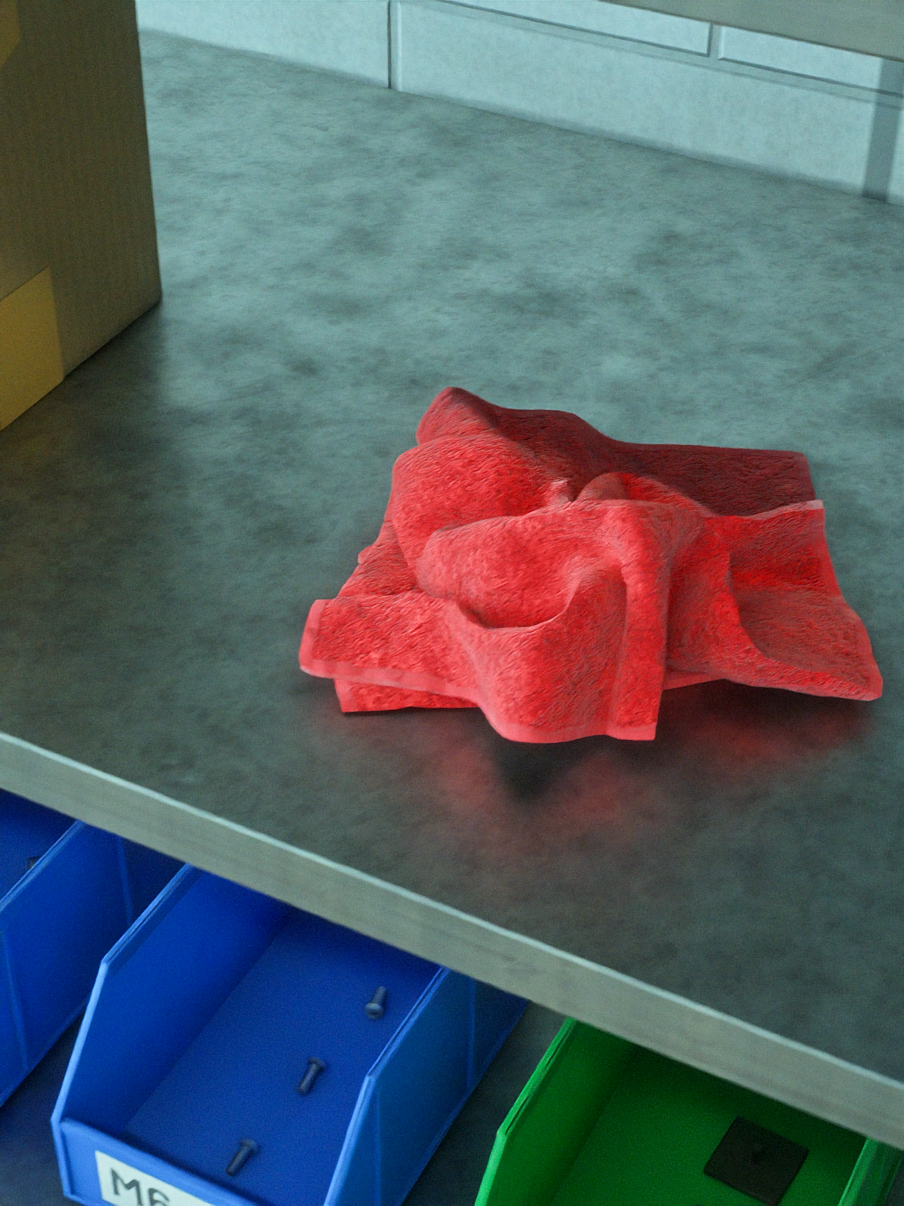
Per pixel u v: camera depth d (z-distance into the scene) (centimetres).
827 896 68.3
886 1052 63.1
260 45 124.1
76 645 78.5
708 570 75.2
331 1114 102.9
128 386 93.3
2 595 80.9
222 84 119.8
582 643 71.8
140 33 125.7
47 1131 102.9
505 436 85.7
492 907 67.8
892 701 76.3
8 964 99.9
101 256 93.6
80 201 90.7
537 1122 91.7
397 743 74.2
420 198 108.5
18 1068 104.6
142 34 125.6
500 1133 87.9
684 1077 105.0
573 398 92.9
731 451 88.7
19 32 83.2
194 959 103.6
